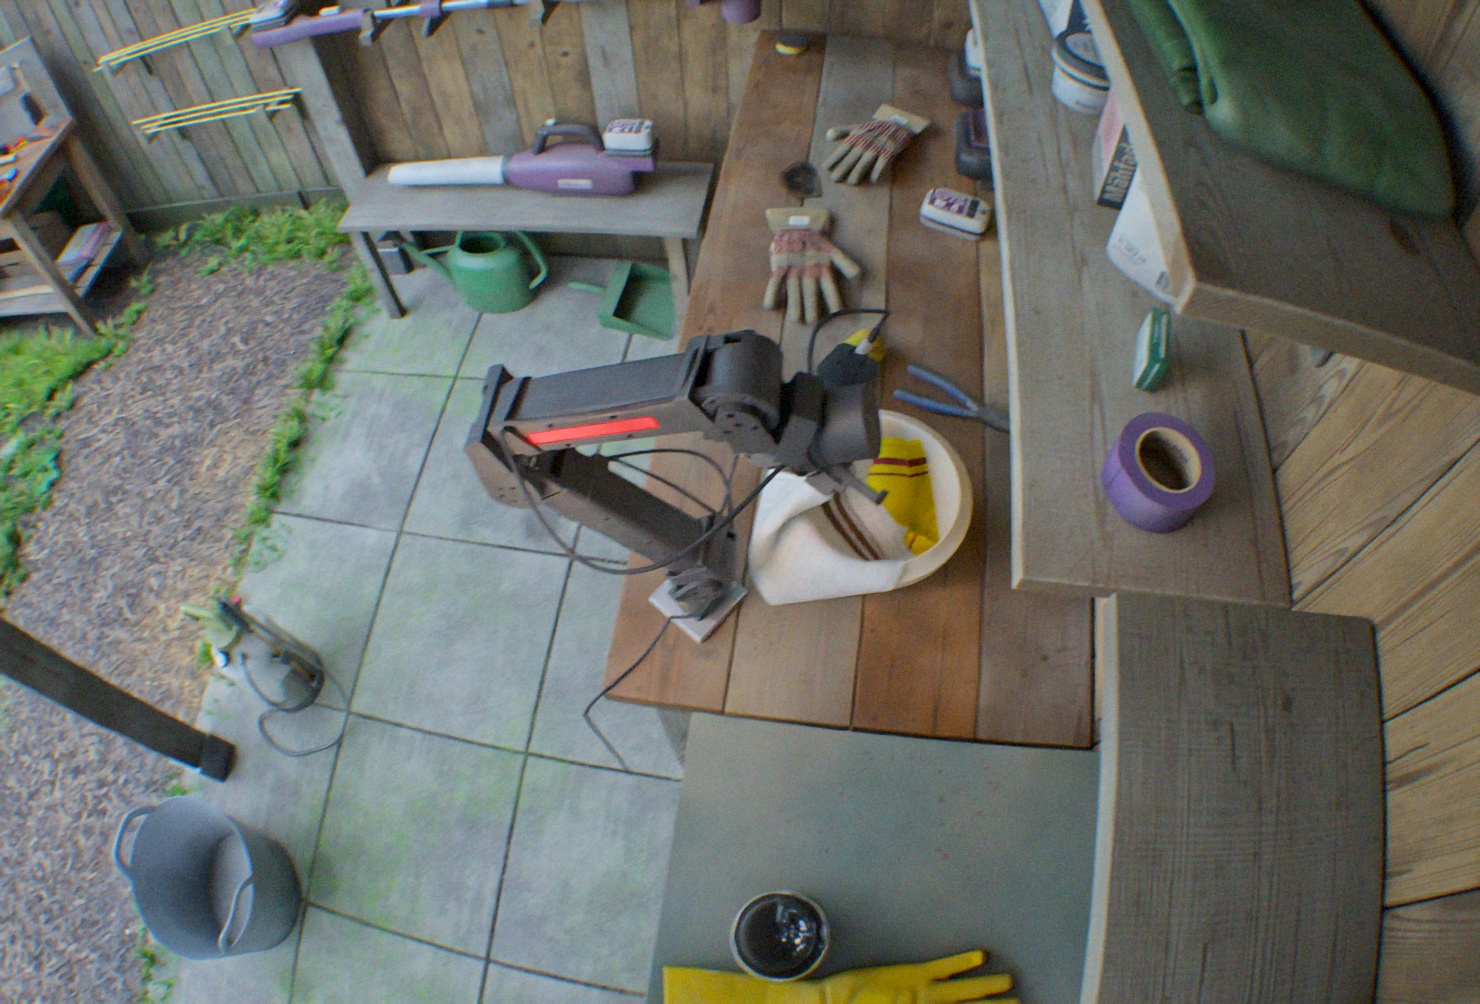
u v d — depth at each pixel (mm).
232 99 2176
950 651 1031
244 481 2175
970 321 1275
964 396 1194
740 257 1346
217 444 2246
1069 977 690
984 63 869
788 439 667
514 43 1816
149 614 1985
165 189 2570
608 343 2346
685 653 1040
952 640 1038
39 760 1754
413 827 1733
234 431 2263
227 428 2273
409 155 2182
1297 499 563
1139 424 581
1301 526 552
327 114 1922
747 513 1128
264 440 2239
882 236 1365
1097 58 770
